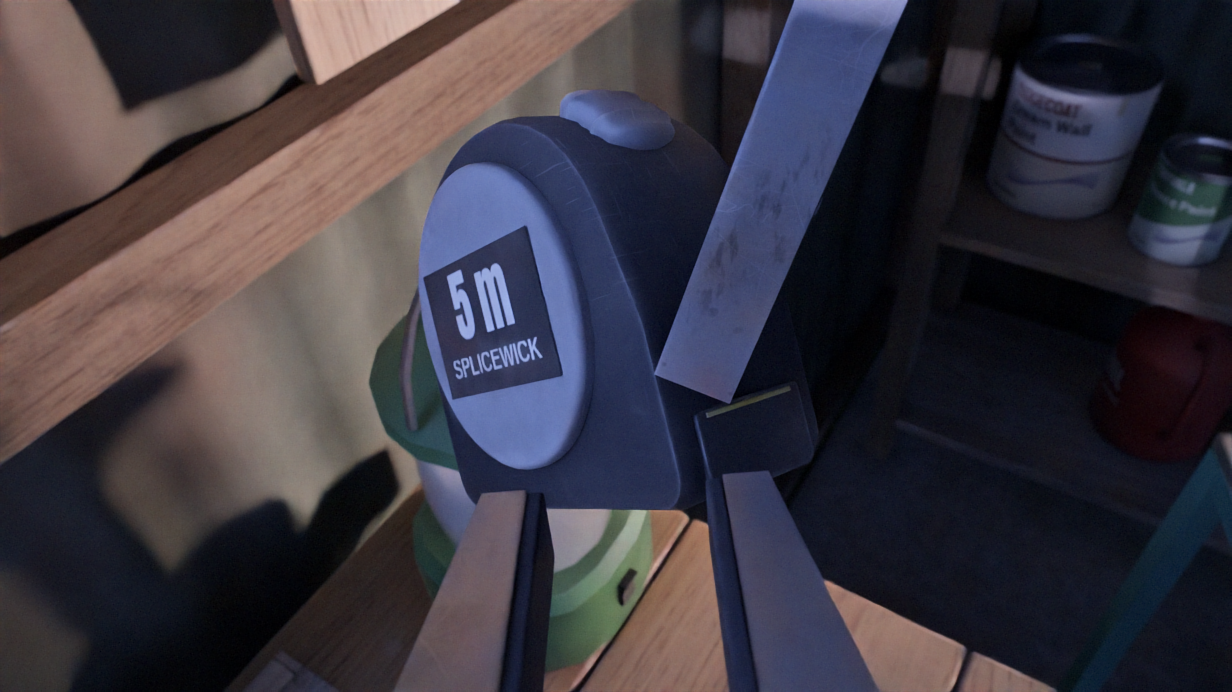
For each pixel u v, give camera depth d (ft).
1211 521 2.448
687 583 1.471
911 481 5.069
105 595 1.388
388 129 1.352
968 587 4.566
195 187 1.144
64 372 1.038
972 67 3.463
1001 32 4.324
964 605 4.495
